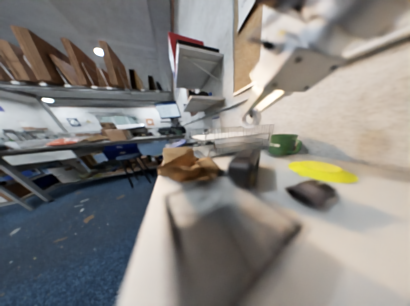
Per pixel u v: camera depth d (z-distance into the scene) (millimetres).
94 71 1314
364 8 73
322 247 88
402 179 173
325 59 113
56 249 663
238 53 501
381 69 200
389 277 70
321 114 295
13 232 806
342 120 262
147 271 81
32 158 909
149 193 1194
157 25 1486
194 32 906
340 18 80
